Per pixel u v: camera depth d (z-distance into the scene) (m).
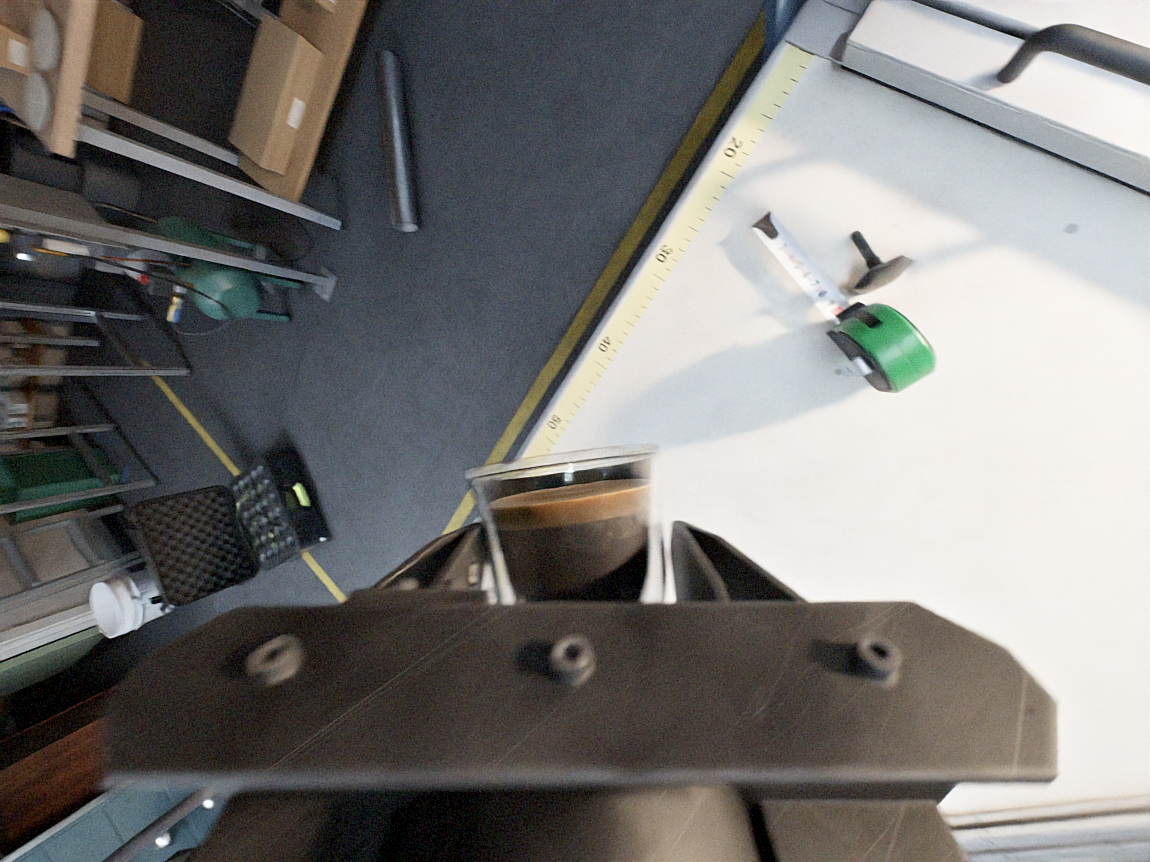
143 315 2.422
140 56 2.205
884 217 0.320
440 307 1.581
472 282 1.513
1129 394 0.277
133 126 2.294
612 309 0.416
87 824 1.539
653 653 0.053
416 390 1.666
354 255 1.731
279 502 1.854
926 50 0.276
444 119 1.496
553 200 1.360
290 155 1.541
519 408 1.484
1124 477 0.282
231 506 1.984
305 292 1.870
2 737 3.599
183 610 2.578
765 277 0.356
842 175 0.328
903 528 0.334
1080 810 0.302
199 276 1.538
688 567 0.109
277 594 2.170
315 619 0.059
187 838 1.636
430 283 1.589
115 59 2.190
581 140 1.304
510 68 1.376
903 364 0.267
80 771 2.312
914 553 0.333
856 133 0.322
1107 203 0.273
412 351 1.656
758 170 0.351
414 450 1.701
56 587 2.376
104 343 2.648
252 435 2.127
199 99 2.042
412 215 1.530
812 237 0.340
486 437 1.553
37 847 1.448
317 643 0.056
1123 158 0.251
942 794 0.063
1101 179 0.273
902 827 0.062
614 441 0.425
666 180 1.214
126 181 2.283
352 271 1.744
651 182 1.232
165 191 2.231
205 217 2.112
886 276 0.302
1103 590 0.291
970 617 0.322
